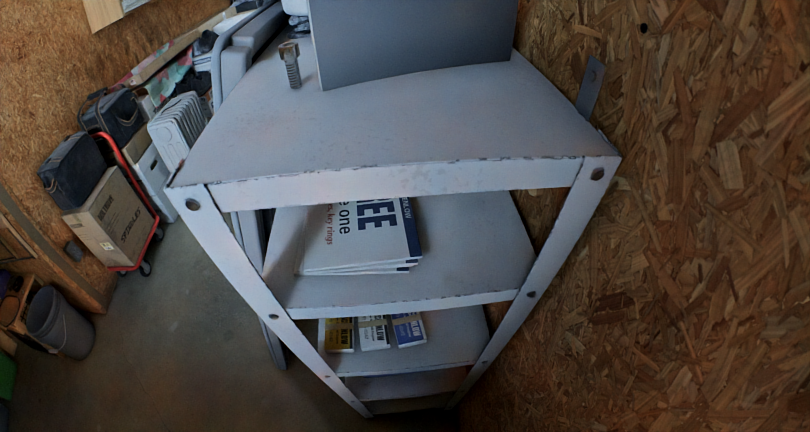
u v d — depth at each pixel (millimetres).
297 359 1176
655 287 176
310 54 327
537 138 205
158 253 1517
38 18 568
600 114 224
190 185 175
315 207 383
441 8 239
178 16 1864
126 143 1241
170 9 1732
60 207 916
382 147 197
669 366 154
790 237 72
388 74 268
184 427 923
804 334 57
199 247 1552
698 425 114
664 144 159
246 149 201
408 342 528
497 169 196
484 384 636
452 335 555
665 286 166
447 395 982
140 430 864
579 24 222
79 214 959
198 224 202
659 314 170
